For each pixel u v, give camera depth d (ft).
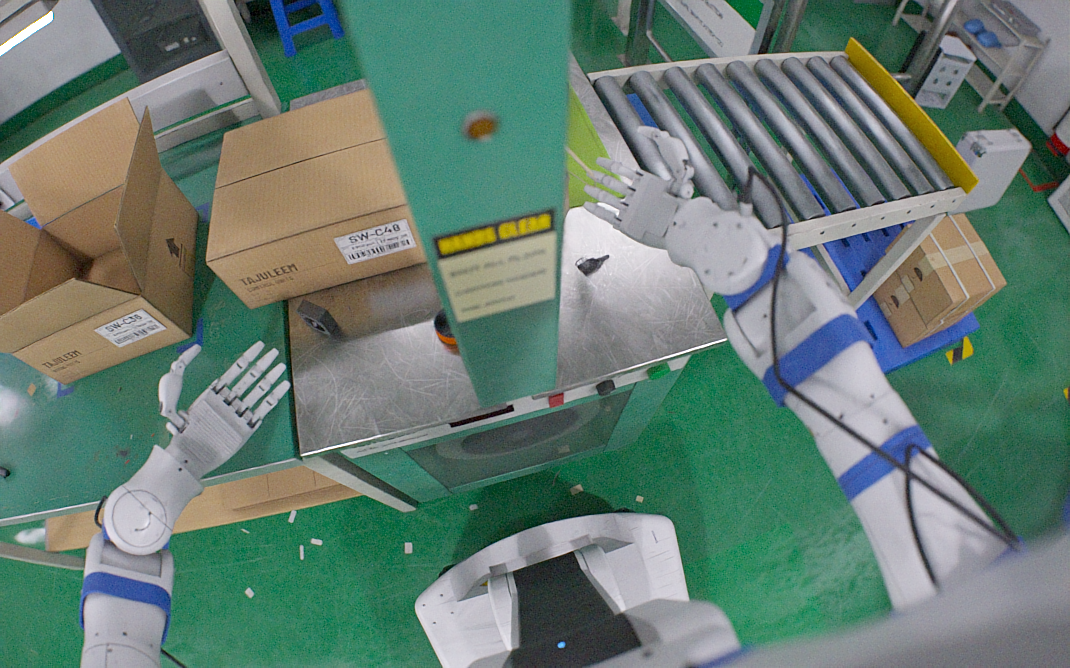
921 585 0.865
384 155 2.175
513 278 1.282
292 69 7.557
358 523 4.371
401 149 0.823
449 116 0.791
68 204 2.189
